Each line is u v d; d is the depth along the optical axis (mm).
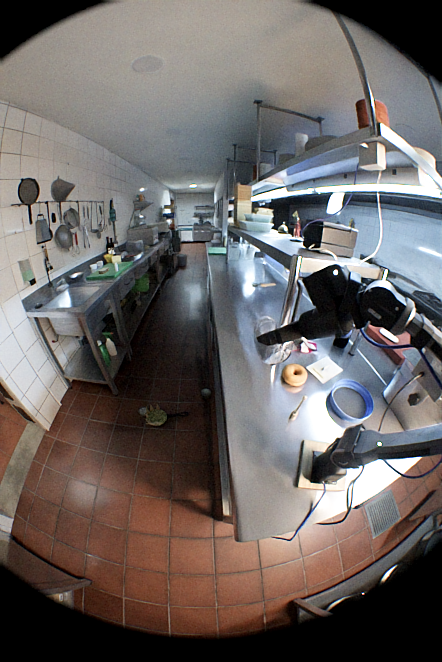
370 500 504
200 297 3192
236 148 2137
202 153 2426
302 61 307
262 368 678
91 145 1358
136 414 1287
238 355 745
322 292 241
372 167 353
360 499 210
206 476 899
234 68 505
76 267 1594
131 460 951
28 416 877
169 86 704
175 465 958
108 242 2135
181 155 2498
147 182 3670
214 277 1588
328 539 384
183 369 1754
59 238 1287
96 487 723
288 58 317
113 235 2411
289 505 258
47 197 1013
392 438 183
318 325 266
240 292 1311
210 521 632
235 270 1788
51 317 1061
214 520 637
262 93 761
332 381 592
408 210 1598
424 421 256
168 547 464
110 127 1188
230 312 1057
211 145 2064
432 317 1076
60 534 331
